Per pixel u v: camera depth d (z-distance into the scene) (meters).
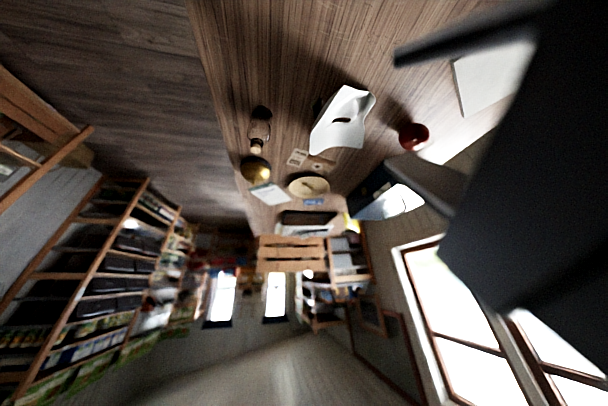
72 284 1.171
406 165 0.093
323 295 1.800
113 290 1.350
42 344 0.980
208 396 1.801
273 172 0.443
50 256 1.269
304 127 0.316
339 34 0.193
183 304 2.729
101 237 1.389
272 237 1.030
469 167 0.862
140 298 1.720
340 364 1.844
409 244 1.204
